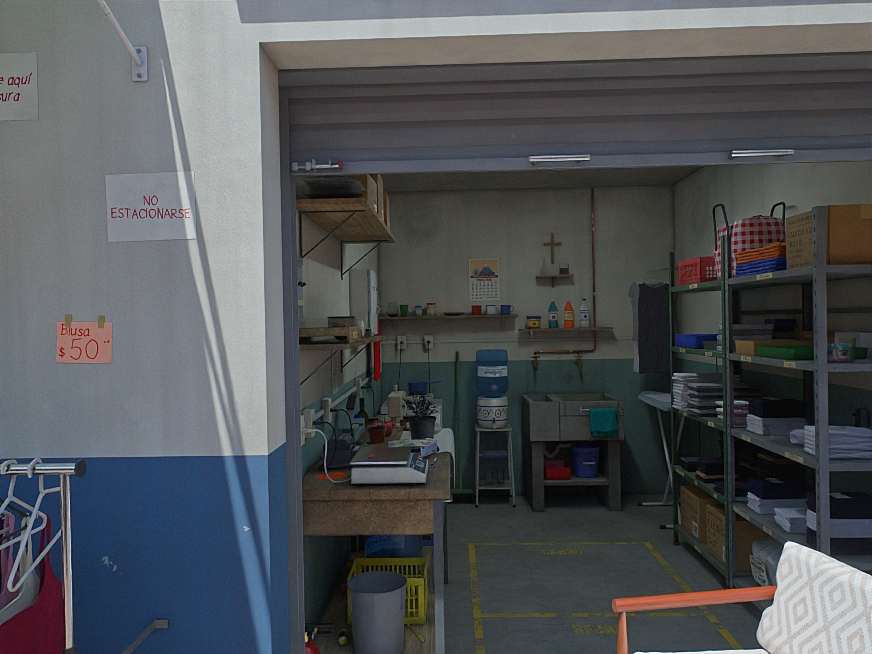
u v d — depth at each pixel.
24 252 1.841
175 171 1.827
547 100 2.120
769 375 4.065
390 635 2.660
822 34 1.839
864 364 2.674
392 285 5.819
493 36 1.809
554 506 5.448
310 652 2.348
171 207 1.827
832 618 1.967
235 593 1.833
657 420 5.762
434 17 1.802
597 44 1.876
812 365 2.727
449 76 2.071
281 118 2.135
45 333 1.842
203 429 1.831
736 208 4.488
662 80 2.110
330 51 1.889
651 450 5.766
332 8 1.810
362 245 4.804
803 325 3.582
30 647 1.504
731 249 3.687
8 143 1.840
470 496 5.591
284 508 1.996
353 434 3.375
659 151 2.112
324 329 2.608
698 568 4.057
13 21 1.836
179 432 1.833
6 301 1.844
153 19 1.824
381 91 2.139
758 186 4.164
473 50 1.901
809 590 2.079
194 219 1.825
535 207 5.775
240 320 1.825
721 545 3.782
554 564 4.166
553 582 3.882
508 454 5.463
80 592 1.846
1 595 1.509
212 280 1.827
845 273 2.770
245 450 1.828
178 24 1.823
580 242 5.767
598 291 5.766
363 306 4.142
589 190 5.760
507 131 2.125
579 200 5.764
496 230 5.787
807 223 2.864
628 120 2.115
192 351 1.830
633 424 5.769
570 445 5.673
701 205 5.111
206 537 1.834
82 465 1.458
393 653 2.674
